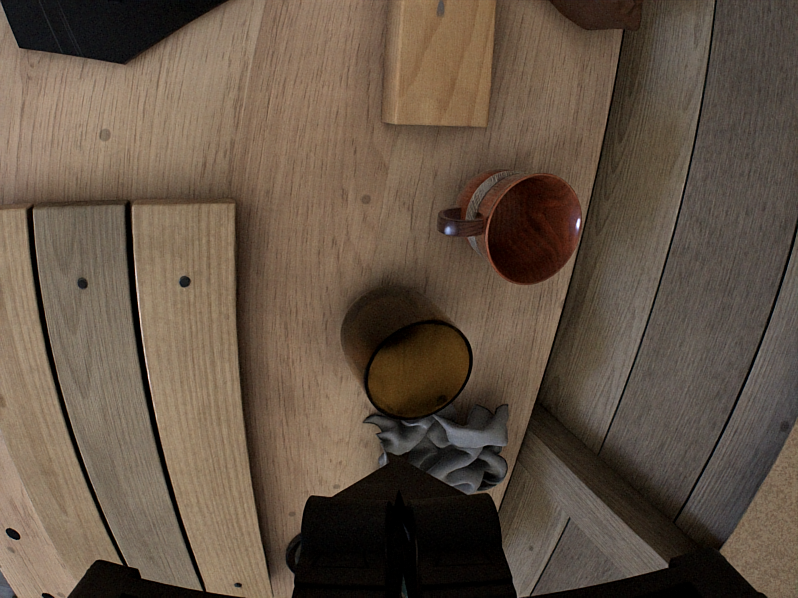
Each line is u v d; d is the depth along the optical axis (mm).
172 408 302
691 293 399
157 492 314
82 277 250
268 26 288
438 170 375
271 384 371
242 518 354
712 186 382
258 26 285
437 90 321
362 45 319
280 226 337
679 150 414
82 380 266
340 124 332
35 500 264
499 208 397
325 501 105
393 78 313
